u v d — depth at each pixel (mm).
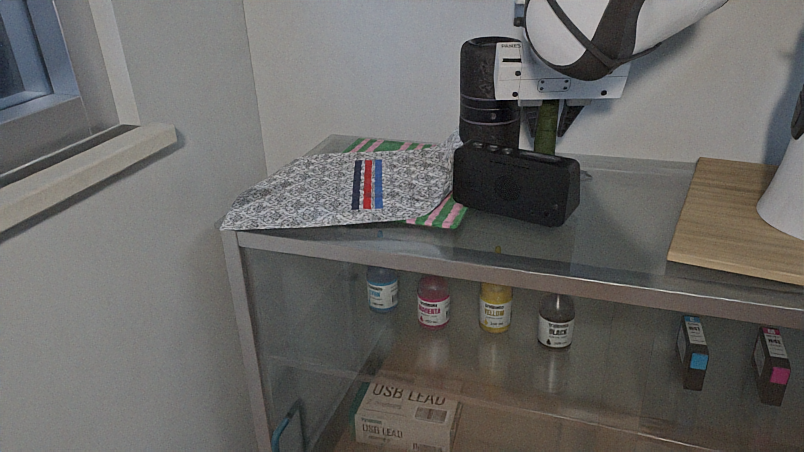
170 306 922
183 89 890
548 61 522
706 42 813
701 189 761
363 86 990
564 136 922
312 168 884
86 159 718
